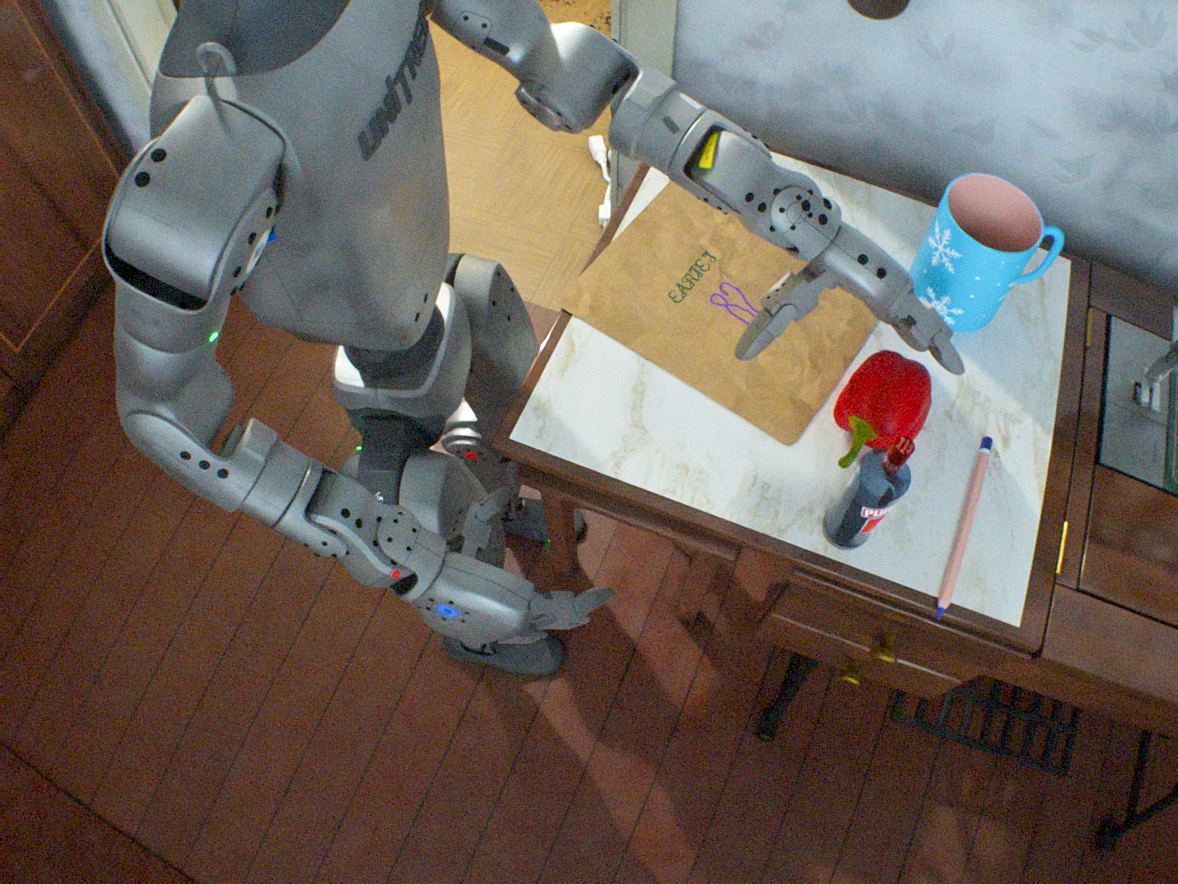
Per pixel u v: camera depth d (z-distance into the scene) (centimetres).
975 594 64.0
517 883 121.1
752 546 66.8
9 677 133.4
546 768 129.4
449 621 65.4
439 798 127.0
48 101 132.5
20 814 121.6
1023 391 72.5
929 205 82.6
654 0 87.9
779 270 78.2
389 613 140.8
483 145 189.8
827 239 59.0
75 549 145.2
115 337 44.2
